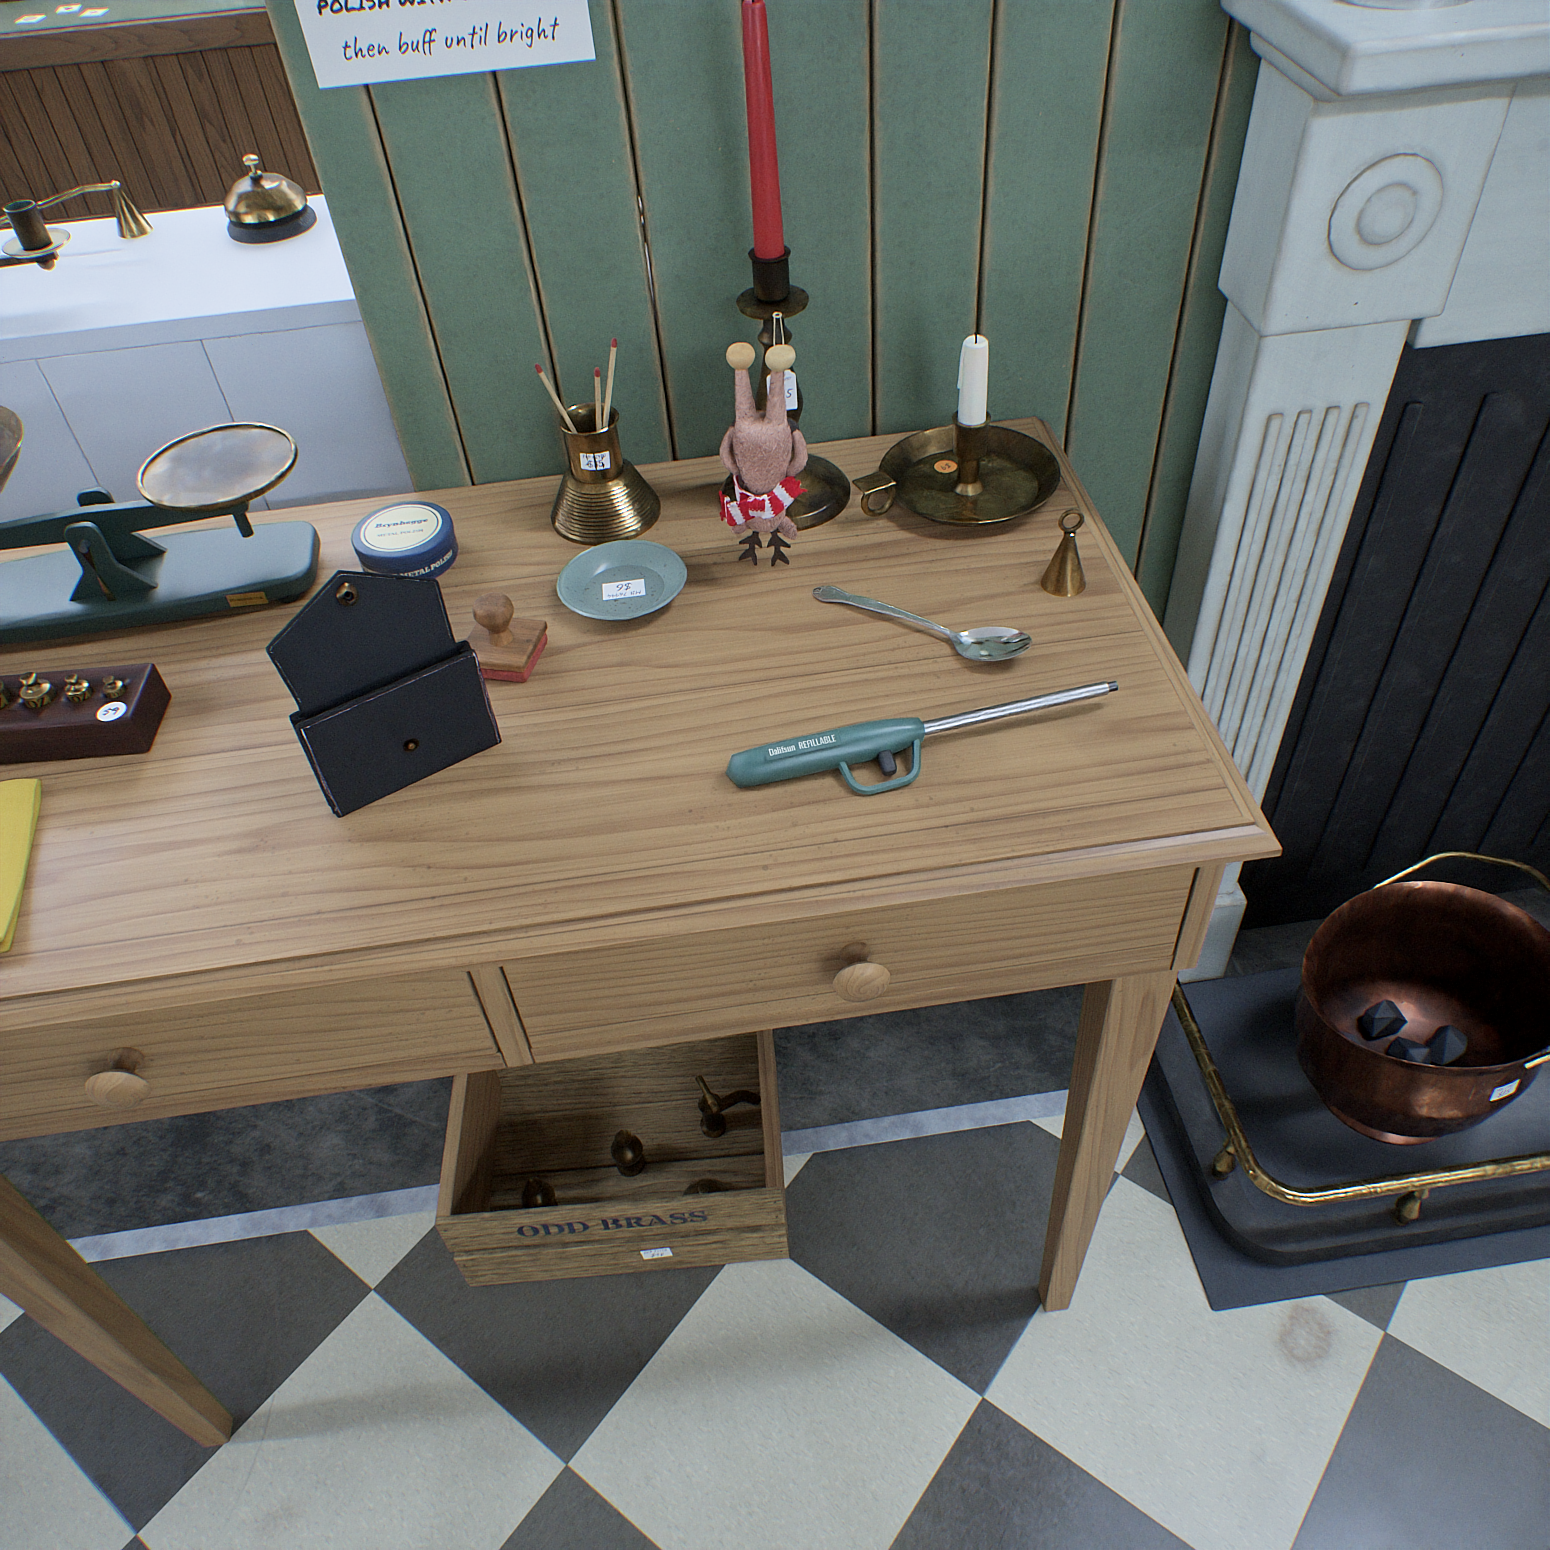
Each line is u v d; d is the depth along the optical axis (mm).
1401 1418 1280
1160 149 982
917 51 911
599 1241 1379
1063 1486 1255
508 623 907
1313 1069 1432
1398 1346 1328
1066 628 925
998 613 942
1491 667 1410
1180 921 862
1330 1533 1214
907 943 837
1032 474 1062
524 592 994
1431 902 1464
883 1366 1344
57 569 1007
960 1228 1444
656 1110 1561
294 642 765
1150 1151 1496
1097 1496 1247
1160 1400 1305
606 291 1004
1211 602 1215
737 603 968
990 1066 1587
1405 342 1106
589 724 883
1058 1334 1357
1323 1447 1266
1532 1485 1232
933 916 820
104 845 829
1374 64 763
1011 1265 1411
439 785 850
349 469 1256
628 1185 1495
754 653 926
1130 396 1133
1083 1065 1040
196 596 972
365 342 1168
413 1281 1438
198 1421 1276
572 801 832
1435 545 1266
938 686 889
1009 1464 1272
